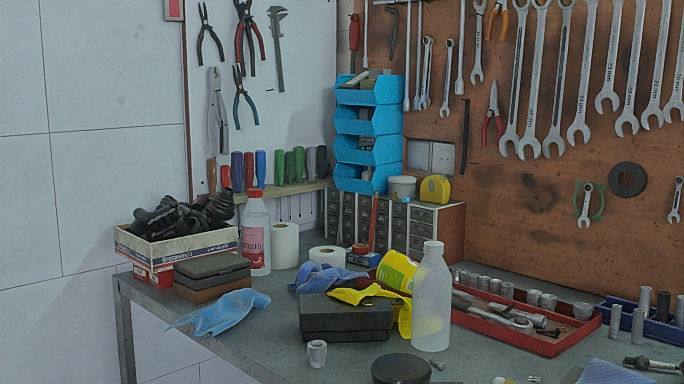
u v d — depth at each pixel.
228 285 1.322
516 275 1.458
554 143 1.343
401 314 1.133
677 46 1.130
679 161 1.156
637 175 1.197
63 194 1.356
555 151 1.344
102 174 1.411
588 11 1.235
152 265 1.296
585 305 1.168
